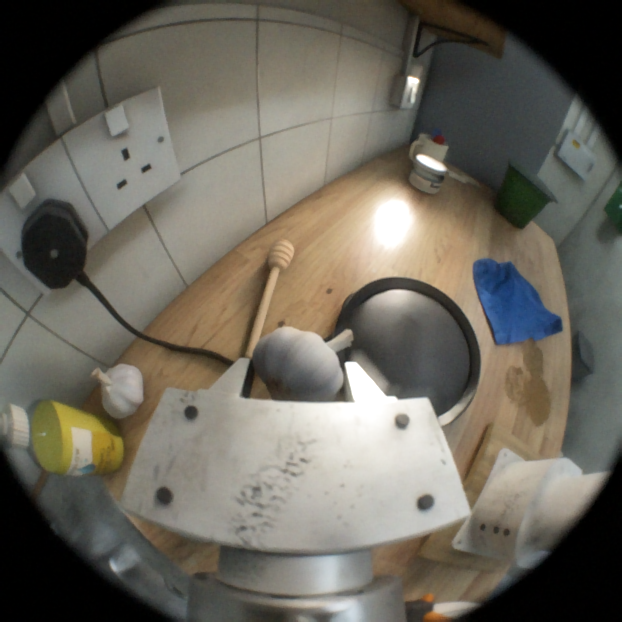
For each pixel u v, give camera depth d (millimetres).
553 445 171
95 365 182
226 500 51
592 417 546
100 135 70
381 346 232
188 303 261
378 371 218
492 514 110
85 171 77
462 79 342
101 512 109
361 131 368
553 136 264
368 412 87
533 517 70
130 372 181
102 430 141
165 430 68
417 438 75
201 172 189
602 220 846
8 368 68
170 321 247
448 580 94
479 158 516
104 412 179
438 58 326
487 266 302
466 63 286
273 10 82
